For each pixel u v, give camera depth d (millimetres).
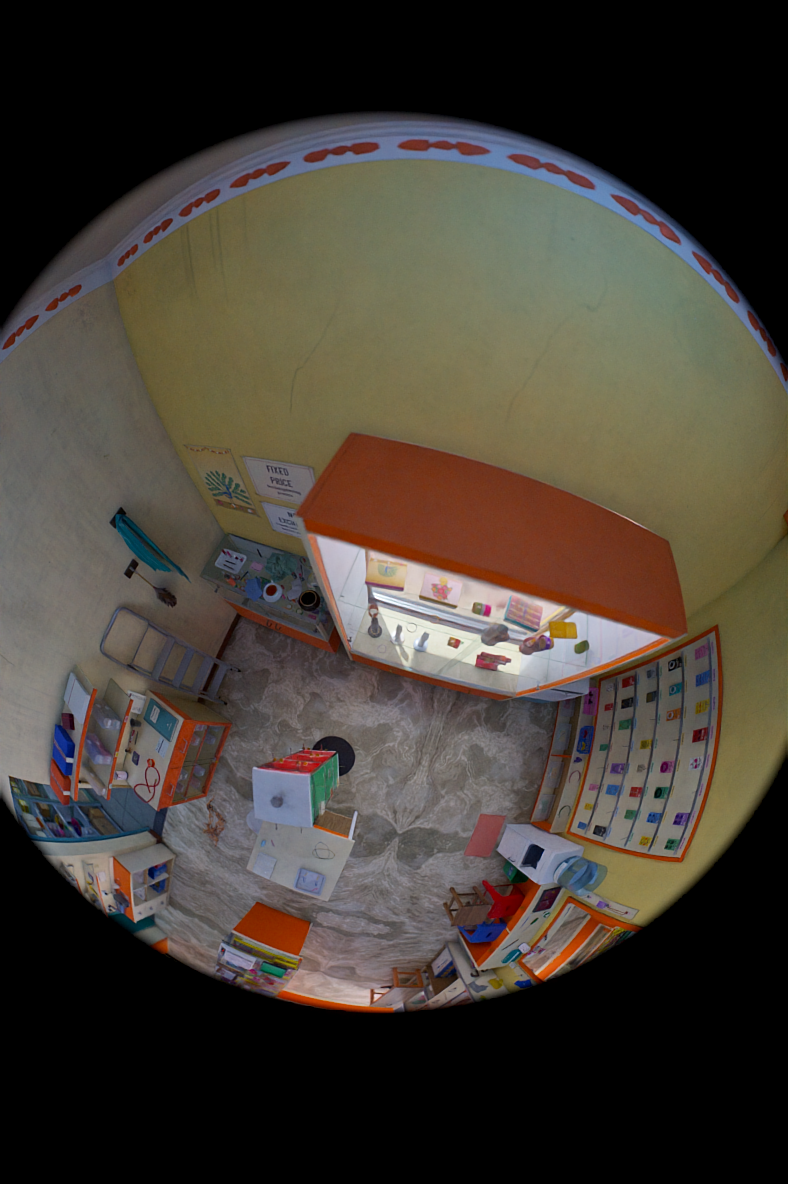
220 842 1458
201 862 1232
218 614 2383
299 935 710
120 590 1237
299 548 1990
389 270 479
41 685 559
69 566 826
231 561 2037
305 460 1231
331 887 958
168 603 1636
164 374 910
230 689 2373
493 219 261
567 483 876
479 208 242
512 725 2255
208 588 2167
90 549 964
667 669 1157
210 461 1421
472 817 1782
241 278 518
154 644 1595
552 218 185
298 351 769
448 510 823
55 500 662
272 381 897
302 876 993
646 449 607
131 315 569
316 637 2180
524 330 520
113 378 748
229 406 1045
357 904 1208
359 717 2323
